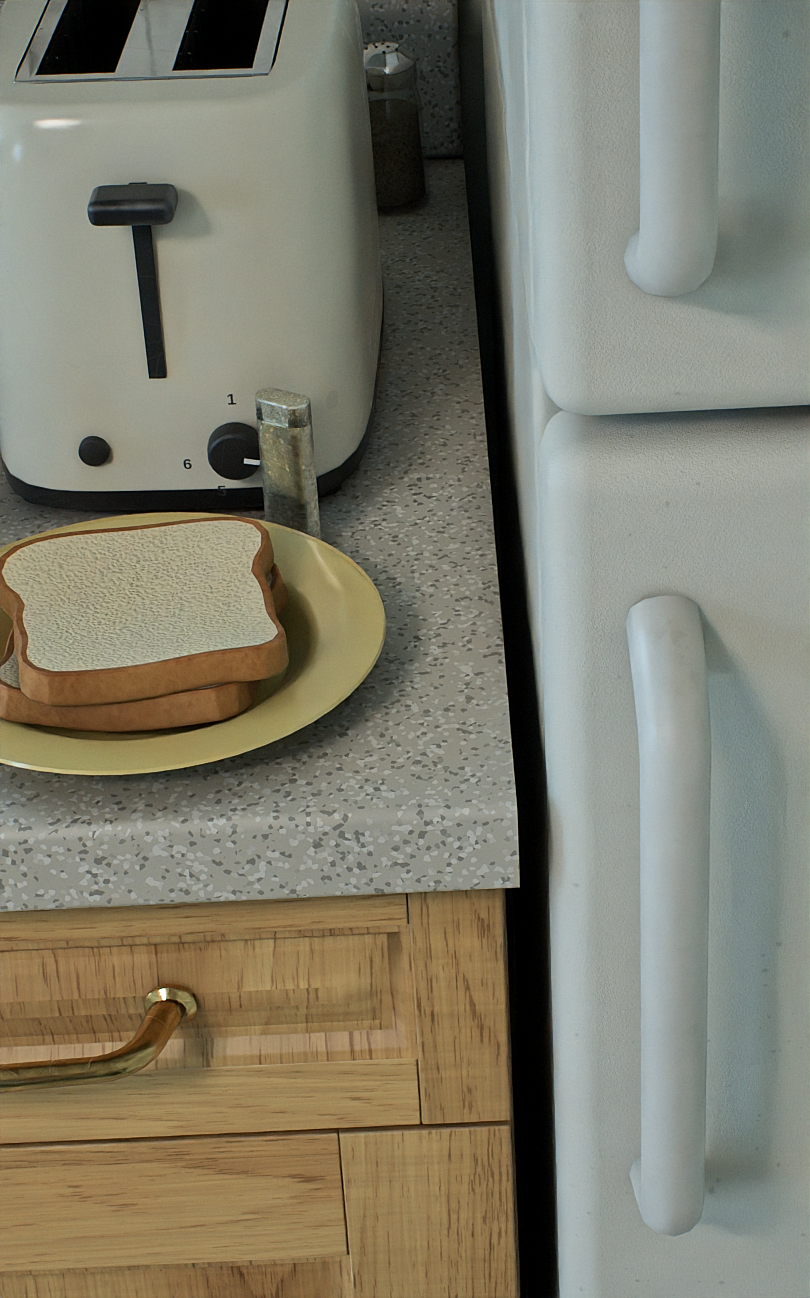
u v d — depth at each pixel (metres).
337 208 1.116
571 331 0.866
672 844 0.910
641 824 0.917
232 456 1.128
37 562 1.063
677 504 0.900
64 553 1.068
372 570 1.118
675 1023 0.952
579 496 0.899
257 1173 1.111
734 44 0.813
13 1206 1.119
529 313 0.941
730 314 0.862
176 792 0.990
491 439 1.608
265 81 1.084
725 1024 1.024
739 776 0.961
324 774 0.995
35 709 1.002
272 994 1.060
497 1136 1.102
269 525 1.115
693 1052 0.962
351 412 1.161
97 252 1.093
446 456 1.198
